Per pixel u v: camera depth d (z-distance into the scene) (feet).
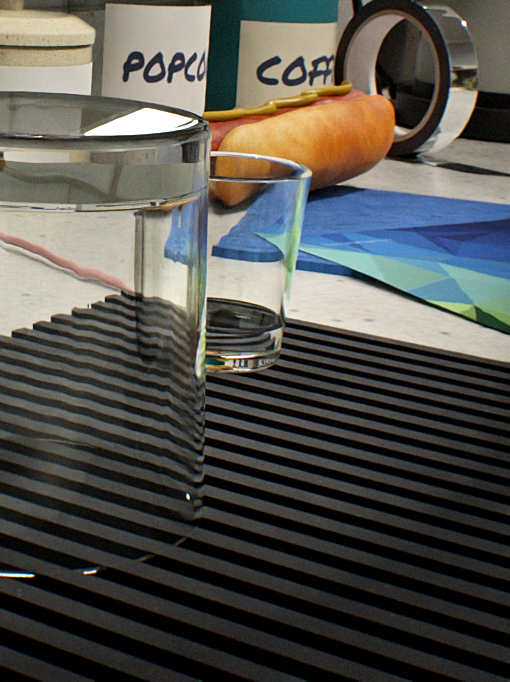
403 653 0.932
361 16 3.184
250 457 1.263
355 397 1.443
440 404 1.437
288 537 1.102
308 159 2.438
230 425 1.341
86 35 2.442
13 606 0.987
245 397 1.422
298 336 1.647
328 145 2.487
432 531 1.125
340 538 1.114
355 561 1.065
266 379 1.495
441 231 2.303
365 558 1.071
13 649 0.940
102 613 0.968
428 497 1.199
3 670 0.894
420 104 3.560
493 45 3.451
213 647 0.951
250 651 0.936
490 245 2.217
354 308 1.878
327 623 0.968
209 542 1.086
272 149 2.390
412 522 1.140
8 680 0.893
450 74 2.991
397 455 1.296
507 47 3.436
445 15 3.052
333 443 1.307
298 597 1.004
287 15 3.075
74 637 0.934
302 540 1.098
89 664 0.908
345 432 1.336
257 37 3.082
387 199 2.564
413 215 2.432
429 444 1.321
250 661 0.914
